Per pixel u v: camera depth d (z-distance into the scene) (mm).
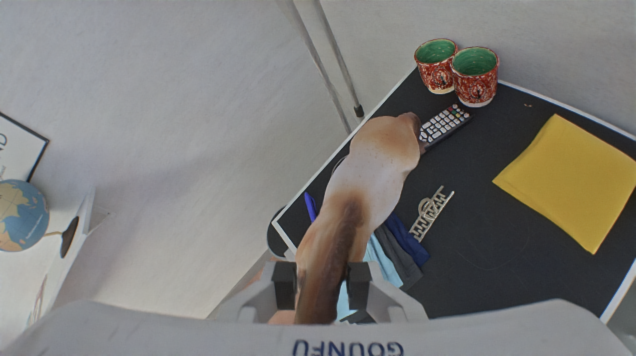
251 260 1601
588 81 290
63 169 717
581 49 264
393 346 62
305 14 809
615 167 257
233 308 85
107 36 615
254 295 93
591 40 241
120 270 1065
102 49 626
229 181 1204
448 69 425
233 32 853
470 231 356
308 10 771
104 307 69
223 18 804
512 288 292
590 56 259
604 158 272
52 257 814
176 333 64
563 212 289
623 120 277
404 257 375
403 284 367
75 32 548
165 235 1135
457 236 363
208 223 1256
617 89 255
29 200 553
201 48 820
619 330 242
